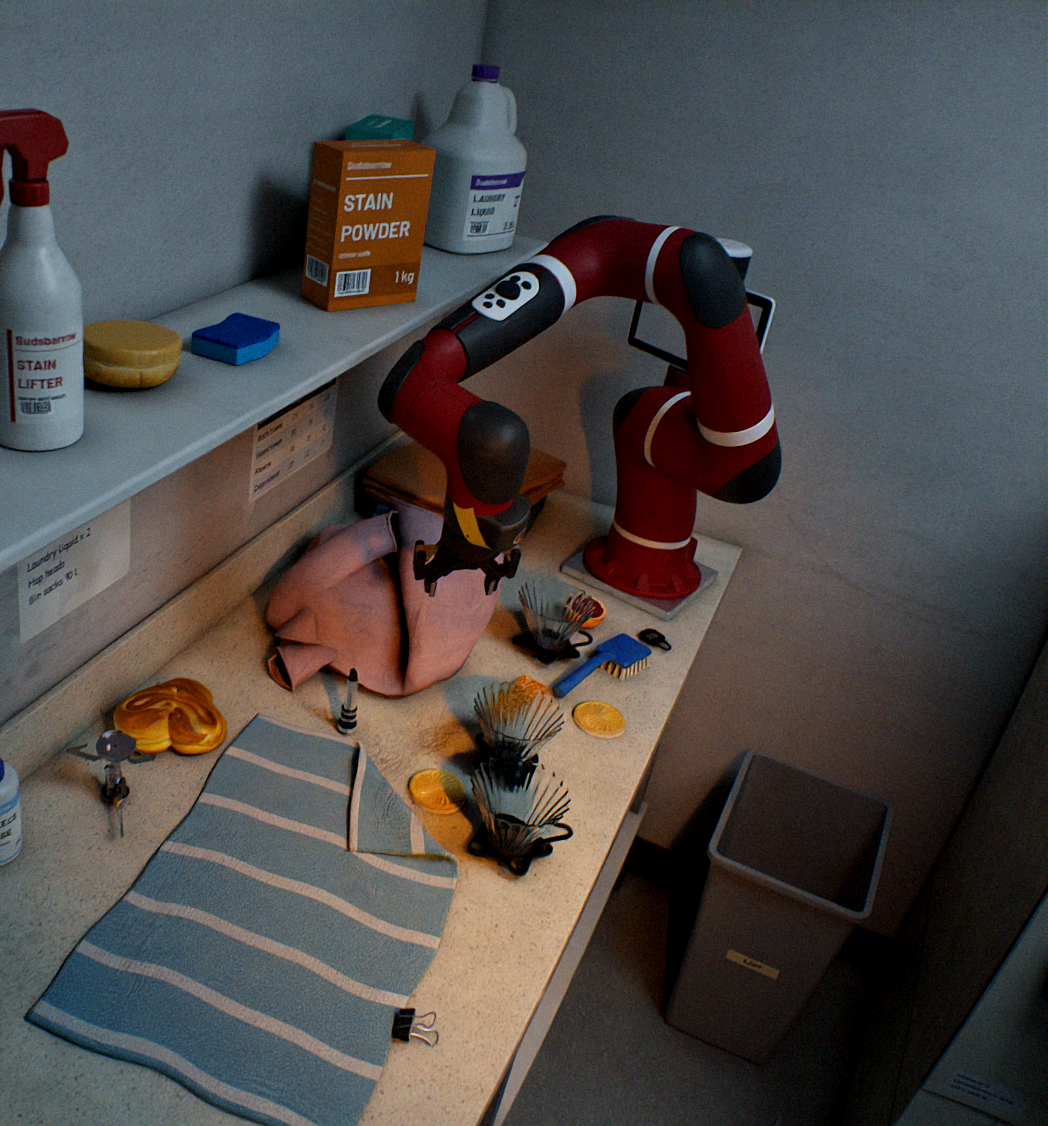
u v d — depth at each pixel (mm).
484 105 1710
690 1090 2022
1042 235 1686
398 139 1554
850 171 1808
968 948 1589
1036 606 1891
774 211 1892
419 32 1794
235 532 1746
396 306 1500
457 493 1281
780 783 2185
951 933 1744
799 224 1879
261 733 1510
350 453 2067
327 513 2007
